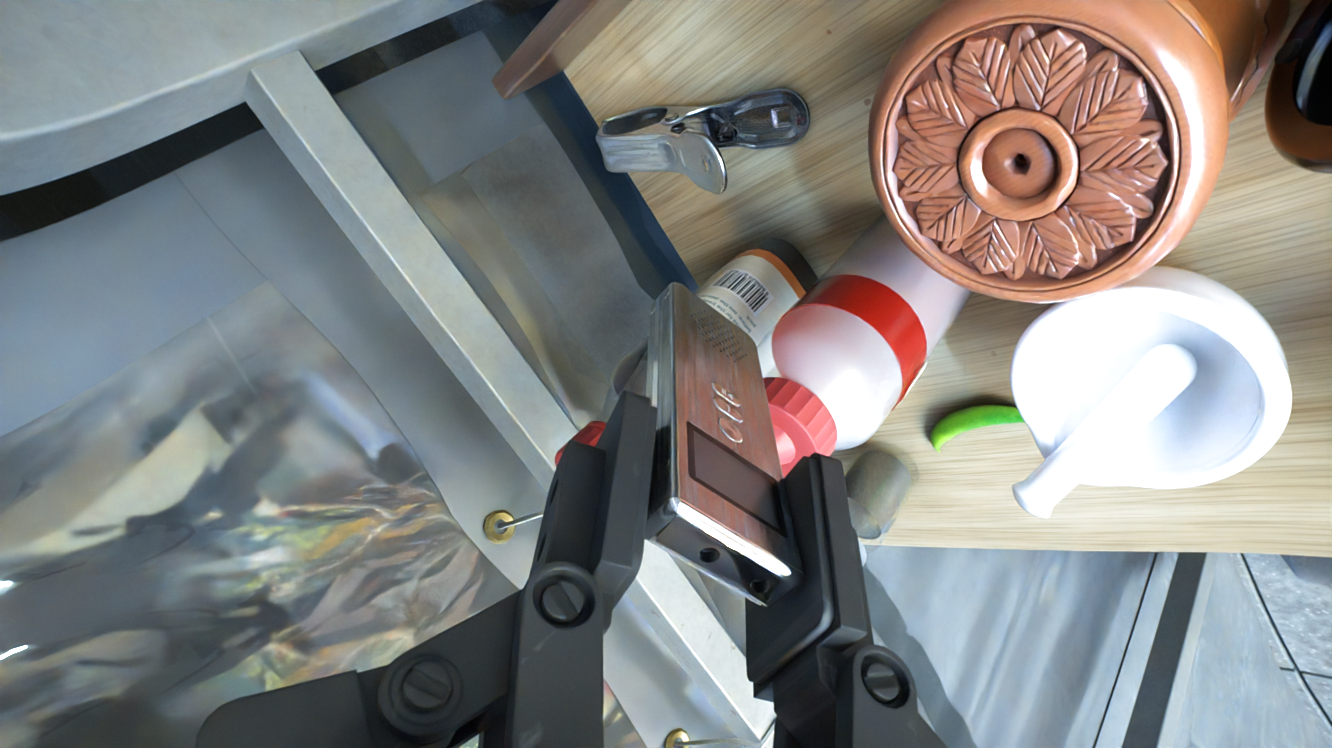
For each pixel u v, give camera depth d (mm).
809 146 367
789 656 129
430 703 92
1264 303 283
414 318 408
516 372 415
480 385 409
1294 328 282
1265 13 227
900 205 247
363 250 394
